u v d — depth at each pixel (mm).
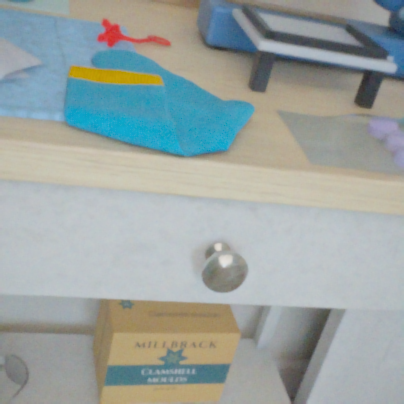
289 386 1320
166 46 613
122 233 440
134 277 462
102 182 401
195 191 418
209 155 418
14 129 389
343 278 504
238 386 1074
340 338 1070
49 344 1063
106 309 969
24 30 547
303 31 590
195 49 626
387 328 1080
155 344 932
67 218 424
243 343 1171
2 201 408
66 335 1090
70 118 404
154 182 409
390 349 1120
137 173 403
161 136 395
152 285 470
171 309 975
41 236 428
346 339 1074
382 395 1176
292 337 1264
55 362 1031
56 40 543
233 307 1190
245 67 610
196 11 769
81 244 438
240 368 1113
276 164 429
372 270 505
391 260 503
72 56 515
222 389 1021
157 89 465
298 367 1295
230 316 992
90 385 1005
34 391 971
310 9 908
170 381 983
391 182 447
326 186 437
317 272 495
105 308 978
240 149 438
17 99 418
